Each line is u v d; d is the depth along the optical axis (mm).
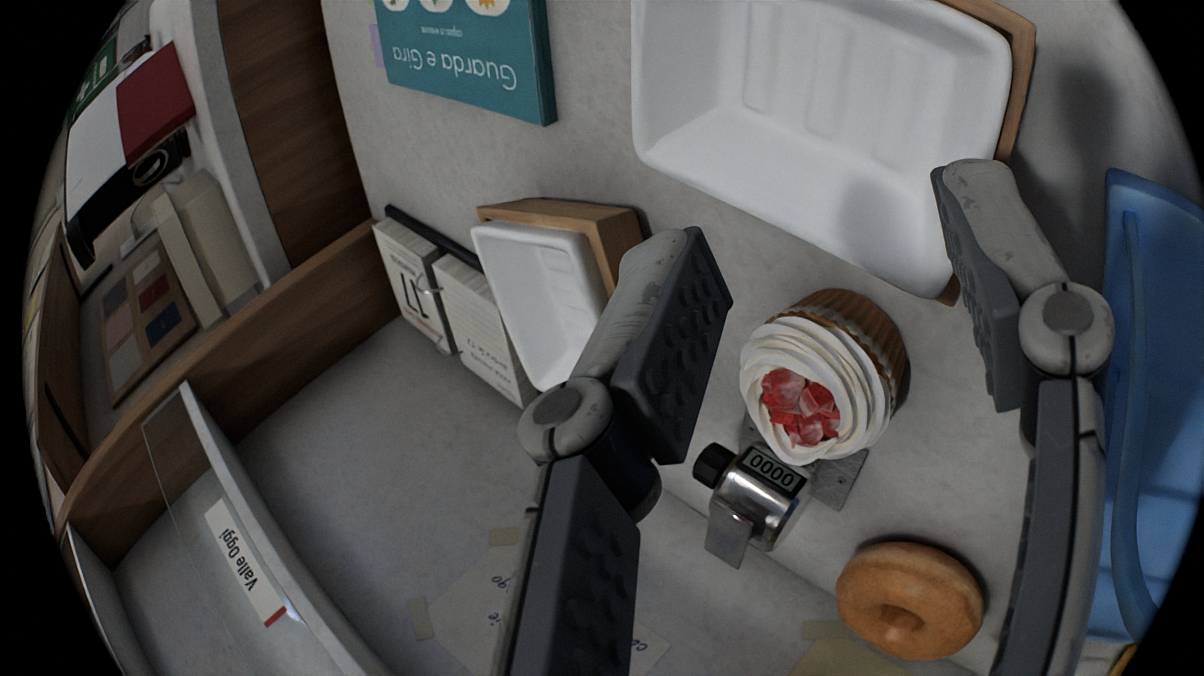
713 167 190
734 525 262
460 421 510
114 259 829
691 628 377
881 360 212
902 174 166
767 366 230
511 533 433
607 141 281
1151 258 111
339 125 507
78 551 274
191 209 471
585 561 56
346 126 514
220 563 399
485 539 431
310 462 480
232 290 547
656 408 73
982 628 285
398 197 483
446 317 505
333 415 517
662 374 76
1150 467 136
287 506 446
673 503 448
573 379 74
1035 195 153
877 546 297
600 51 248
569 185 321
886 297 225
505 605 51
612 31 236
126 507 379
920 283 157
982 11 104
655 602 392
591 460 67
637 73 180
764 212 181
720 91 194
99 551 339
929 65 137
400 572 409
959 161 72
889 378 212
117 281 749
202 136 460
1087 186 134
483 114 334
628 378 71
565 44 258
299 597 291
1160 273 109
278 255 518
